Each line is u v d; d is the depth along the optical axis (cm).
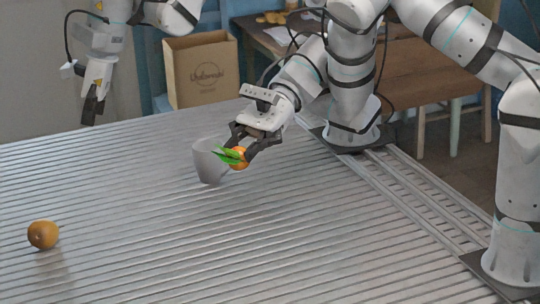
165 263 187.0
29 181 227.0
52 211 210.6
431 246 188.2
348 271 180.9
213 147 222.2
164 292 176.9
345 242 192.5
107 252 192.1
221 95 382.1
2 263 190.0
